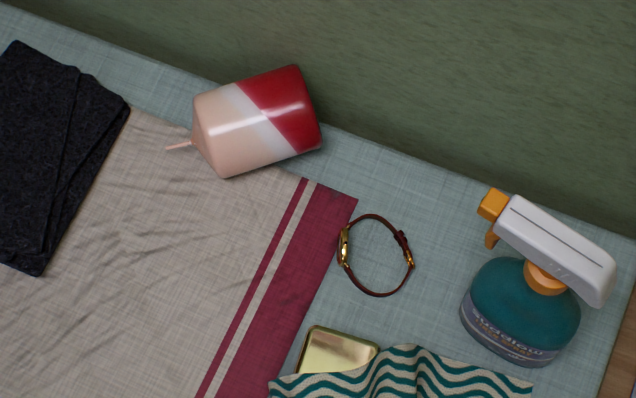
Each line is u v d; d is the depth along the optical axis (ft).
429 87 3.054
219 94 3.141
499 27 2.649
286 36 3.102
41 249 3.098
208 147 3.108
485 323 2.981
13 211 3.119
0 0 3.633
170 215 3.263
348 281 3.221
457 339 3.177
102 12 3.419
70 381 3.117
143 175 3.295
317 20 2.954
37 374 3.121
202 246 3.237
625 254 3.258
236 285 3.203
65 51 3.415
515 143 3.160
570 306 2.837
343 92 3.284
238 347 3.150
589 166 3.116
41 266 3.138
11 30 3.432
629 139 2.895
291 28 3.049
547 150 3.125
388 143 3.490
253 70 3.383
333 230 3.254
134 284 3.202
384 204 3.290
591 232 3.276
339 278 3.223
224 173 3.163
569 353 3.171
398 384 3.027
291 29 3.054
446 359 3.153
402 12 2.755
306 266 3.221
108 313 3.176
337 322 3.186
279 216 3.263
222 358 3.141
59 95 3.255
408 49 2.909
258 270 3.216
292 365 3.148
